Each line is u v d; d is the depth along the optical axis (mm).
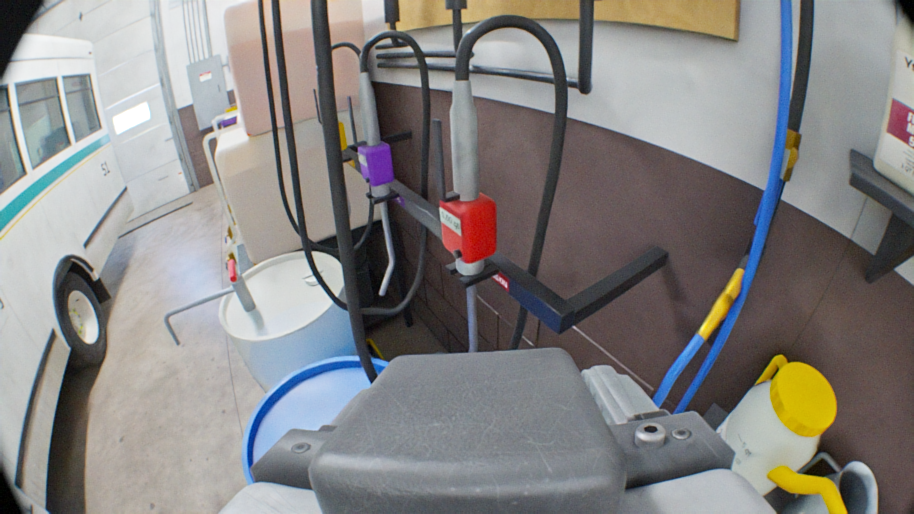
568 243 860
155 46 2964
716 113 438
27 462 524
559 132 458
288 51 1063
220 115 4087
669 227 603
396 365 57
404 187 864
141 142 3530
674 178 555
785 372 373
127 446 1280
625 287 574
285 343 977
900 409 242
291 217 1082
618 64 547
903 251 167
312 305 1092
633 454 58
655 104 525
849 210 301
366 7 1260
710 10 341
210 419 1536
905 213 129
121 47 2599
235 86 1028
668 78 481
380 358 1795
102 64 2512
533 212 928
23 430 588
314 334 1027
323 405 795
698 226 548
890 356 267
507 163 939
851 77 225
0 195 696
